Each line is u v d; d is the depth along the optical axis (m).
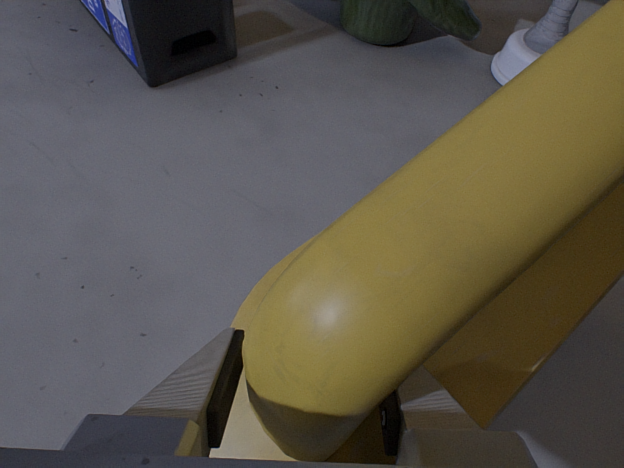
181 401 0.082
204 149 0.258
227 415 0.092
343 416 0.077
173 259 0.216
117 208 0.229
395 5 0.306
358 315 0.072
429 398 0.085
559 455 0.181
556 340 0.114
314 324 0.075
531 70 0.087
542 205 0.076
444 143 0.082
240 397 0.115
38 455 0.055
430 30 0.352
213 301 0.205
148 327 0.196
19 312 0.194
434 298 0.072
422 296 0.071
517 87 0.085
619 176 0.080
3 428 0.168
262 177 0.250
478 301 0.075
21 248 0.212
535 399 0.194
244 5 0.348
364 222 0.077
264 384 0.084
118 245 0.217
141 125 0.264
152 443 0.069
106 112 0.268
